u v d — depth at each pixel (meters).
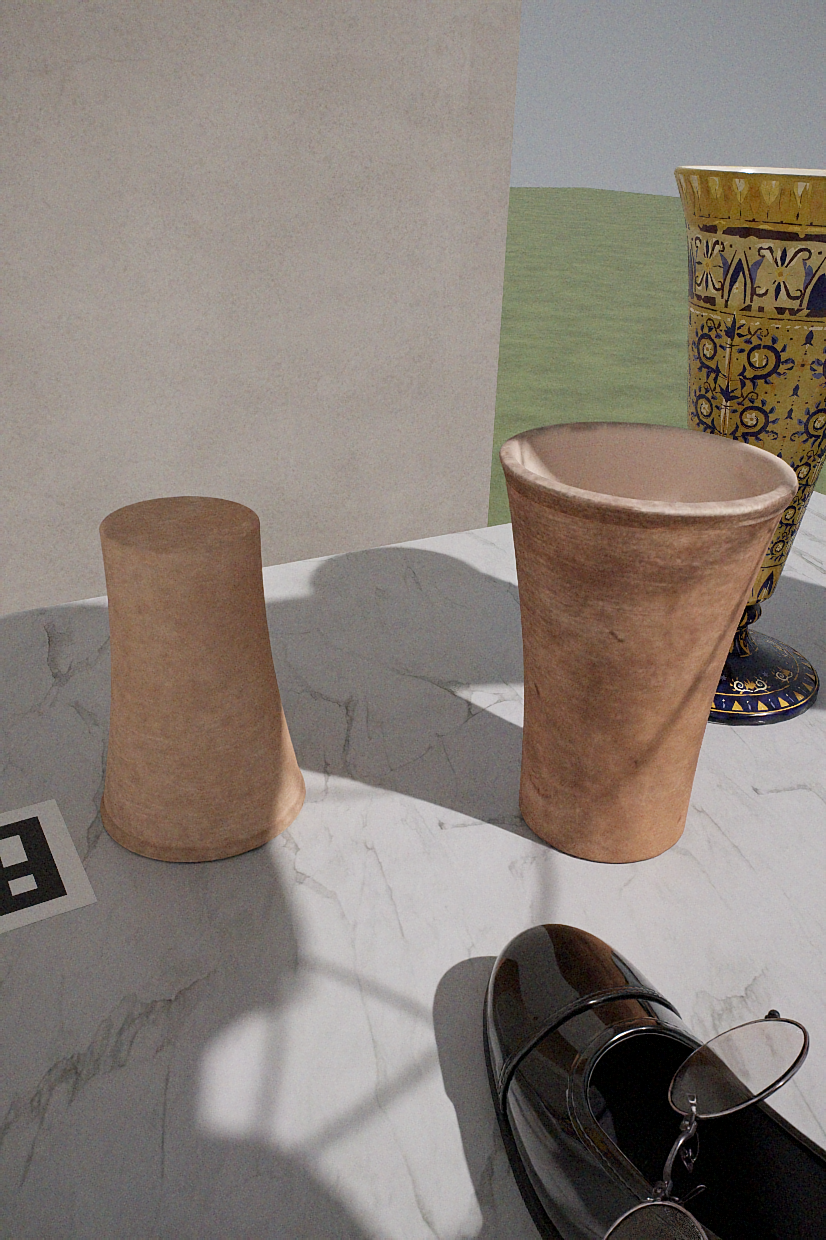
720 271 0.517
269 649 0.479
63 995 0.398
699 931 0.442
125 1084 0.362
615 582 0.406
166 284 1.902
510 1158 0.337
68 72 1.685
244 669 0.457
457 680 0.637
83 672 0.630
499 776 0.543
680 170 0.518
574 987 0.353
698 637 0.422
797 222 0.480
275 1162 0.337
